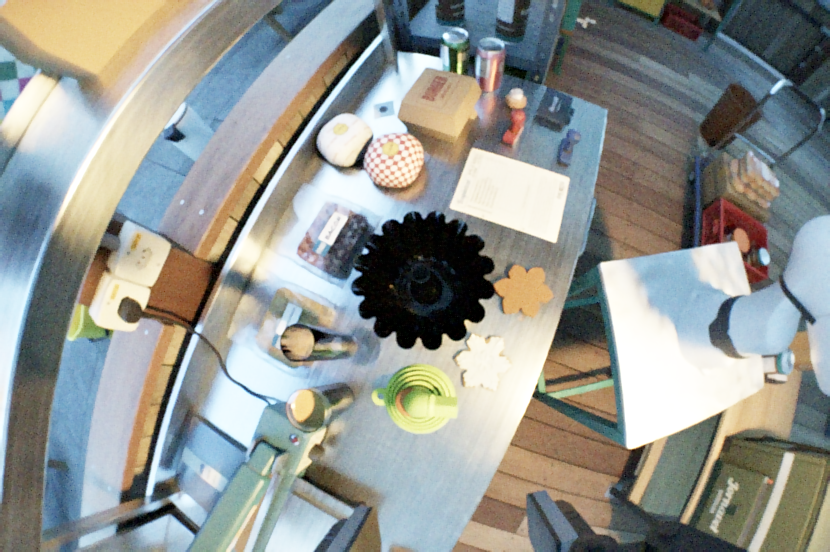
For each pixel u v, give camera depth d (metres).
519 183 0.579
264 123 0.544
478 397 0.482
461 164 0.605
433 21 0.735
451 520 0.423
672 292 0.523
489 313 0.519
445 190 0.592
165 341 0.456
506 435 0.458
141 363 0.429
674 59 1.761
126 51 0.111
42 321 0.077
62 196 0.079
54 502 1.156
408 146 0.558
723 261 0.523
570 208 0.557
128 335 0.448
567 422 1.200
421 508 0.434
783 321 0.256
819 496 0.219
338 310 0.546
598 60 1.776
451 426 0.472
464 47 0.573
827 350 0.166
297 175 0.609
